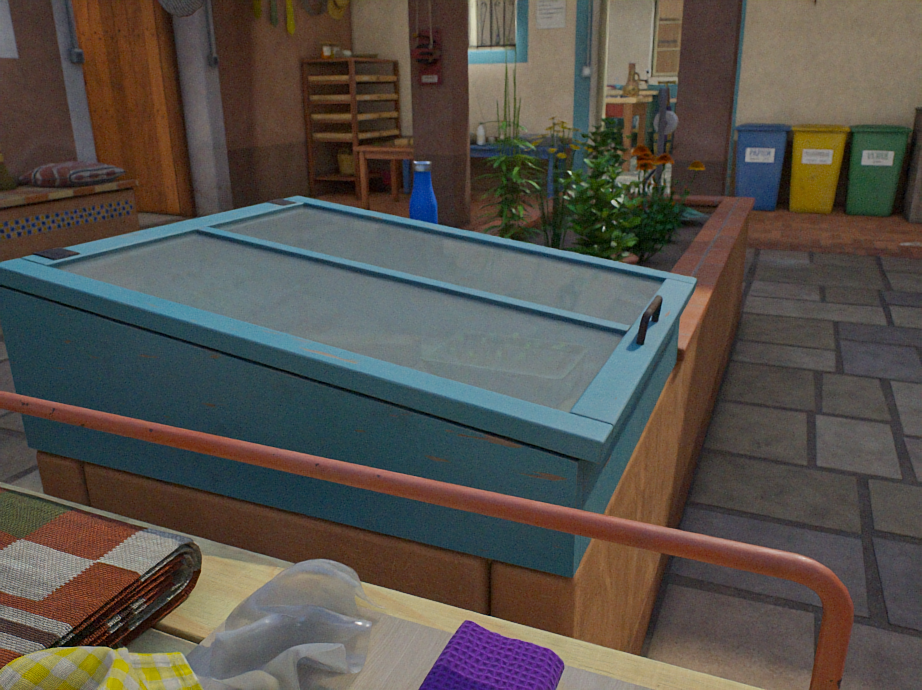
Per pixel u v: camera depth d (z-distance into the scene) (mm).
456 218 5265
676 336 1242
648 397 1033
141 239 1088
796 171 5629
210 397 840
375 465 775
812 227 5125
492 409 702
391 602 624
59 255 974
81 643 530
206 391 839
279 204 1386
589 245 1587
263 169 6221
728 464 1935
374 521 799
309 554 853
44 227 3974
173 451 891
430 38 4815
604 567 873
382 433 759
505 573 752
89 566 577
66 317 895
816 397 2351
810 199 5658
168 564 599
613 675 543
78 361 910
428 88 5011
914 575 1484
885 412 2227
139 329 852
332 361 762
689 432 1660
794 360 2658
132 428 682
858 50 5607
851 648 1294
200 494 899
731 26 4195
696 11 4241
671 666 550
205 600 628
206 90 5527
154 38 5533
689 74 4357
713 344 2003
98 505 982
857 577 1481
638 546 513
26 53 4207
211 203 5818
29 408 732
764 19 5789
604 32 6501
